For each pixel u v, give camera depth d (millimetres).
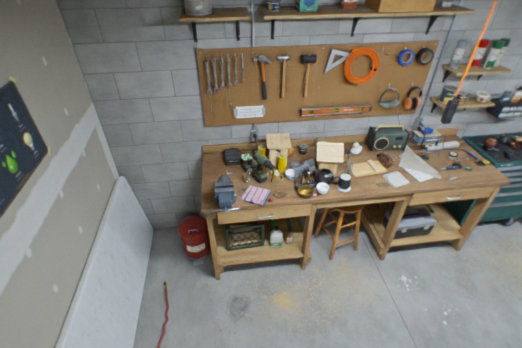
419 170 2465
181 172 2774
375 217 3017
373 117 2687
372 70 2304
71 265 1796
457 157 2618
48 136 1667
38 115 1592
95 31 1993
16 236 1360
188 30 2063
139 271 2611
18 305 1339
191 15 1824
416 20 2222
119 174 2698
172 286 2654
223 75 2257
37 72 1613
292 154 2646
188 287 2647
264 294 2598
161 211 3030
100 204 2267
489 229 3162
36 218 1508
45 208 1588
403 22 2218
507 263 2840
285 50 2205
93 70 2138
